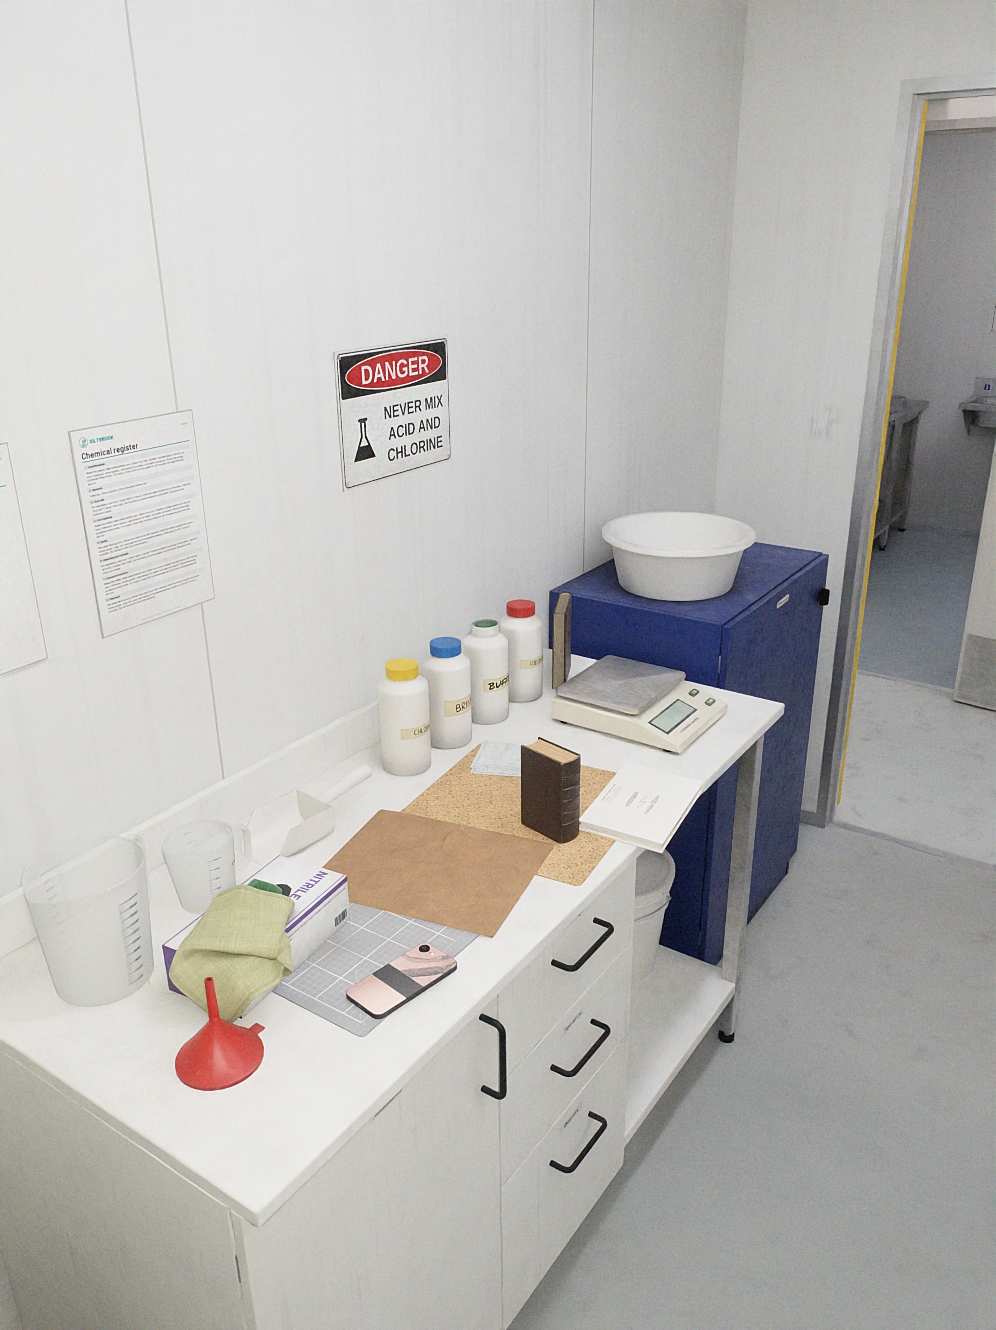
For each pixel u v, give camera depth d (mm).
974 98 3660
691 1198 2141
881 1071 2452
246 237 1603
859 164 2753
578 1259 2019
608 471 2687
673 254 2733
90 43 1340
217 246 1563
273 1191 1119
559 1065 1727
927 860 3253
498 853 1706
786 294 2963
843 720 3325
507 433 2282
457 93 1925
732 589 2546
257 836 1750
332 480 1866
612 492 2728
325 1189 1243
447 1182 1491
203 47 1474
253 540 1742
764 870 2925
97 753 1574
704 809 2504
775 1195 2145
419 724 1927
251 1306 1178
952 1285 1958
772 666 2615
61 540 1451
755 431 3141
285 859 1564
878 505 6494
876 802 3581
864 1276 1978
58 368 1395
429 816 1819
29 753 1479
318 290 1746
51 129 1321
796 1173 2193
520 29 2035
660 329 2759
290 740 1916
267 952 1354
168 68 1437
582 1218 1958
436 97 1882
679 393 2929
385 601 2058
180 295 1527
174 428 1562
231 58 1515
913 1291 1948
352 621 1989
